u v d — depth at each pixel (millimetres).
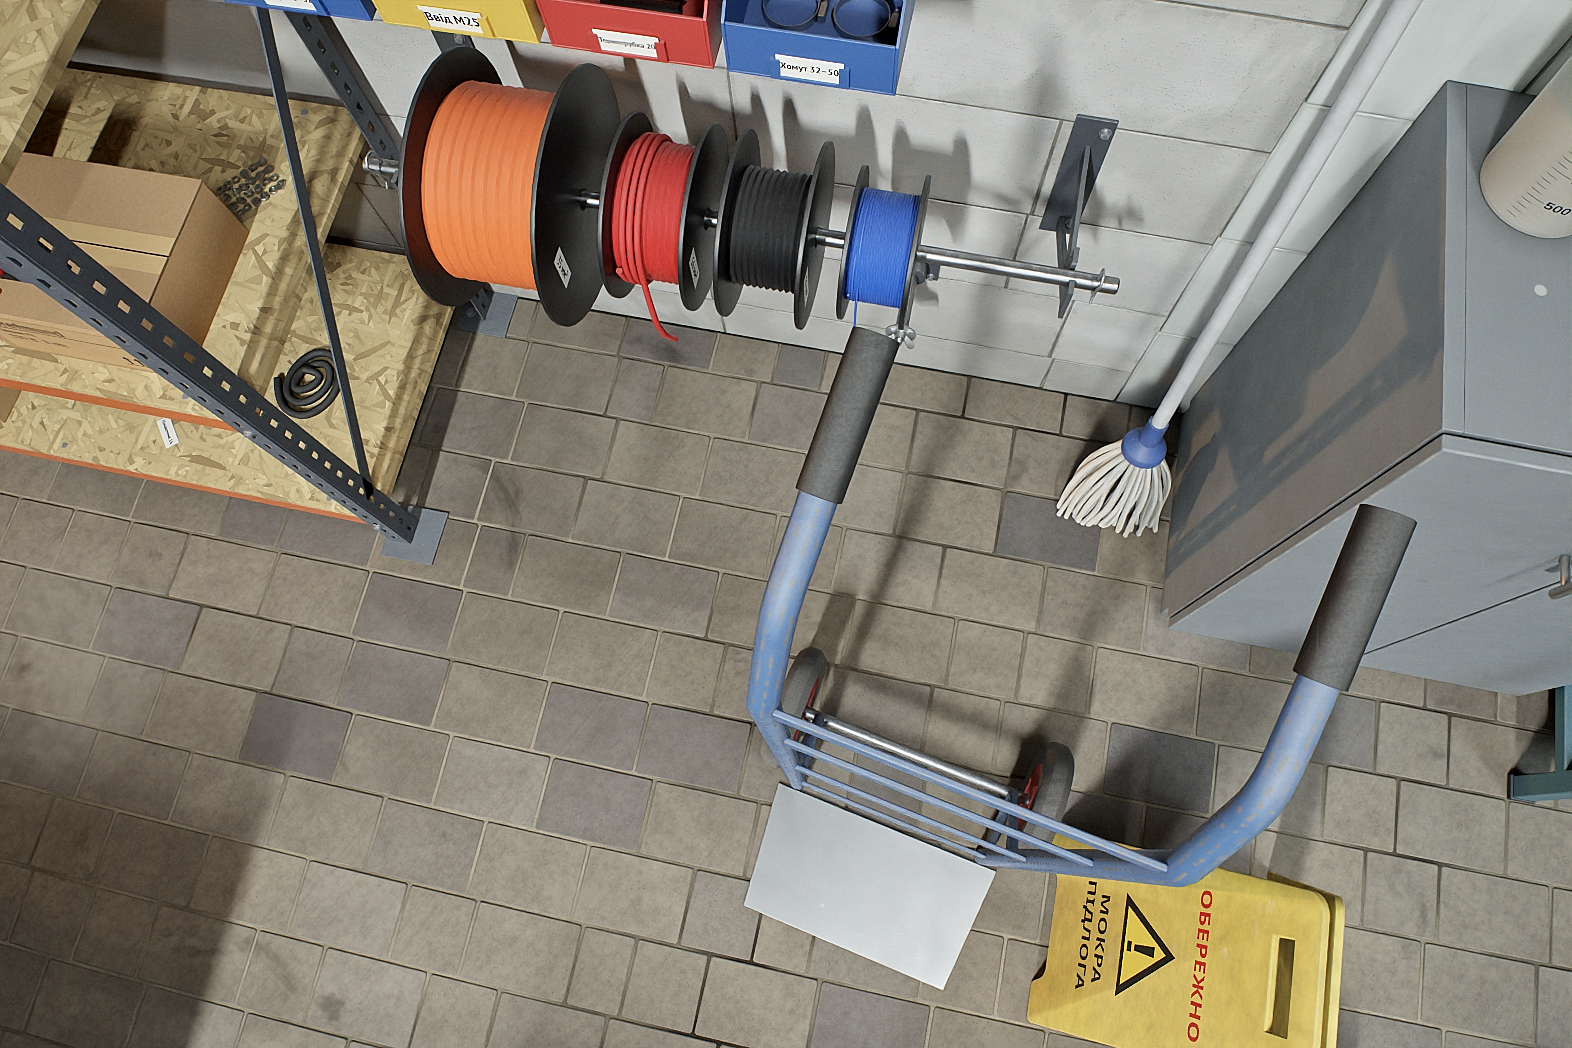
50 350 1362
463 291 1331
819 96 1295
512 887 1690
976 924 1649
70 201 1308
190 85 1505
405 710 1783
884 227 1161
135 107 1497
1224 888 1233
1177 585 1701
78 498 1921
